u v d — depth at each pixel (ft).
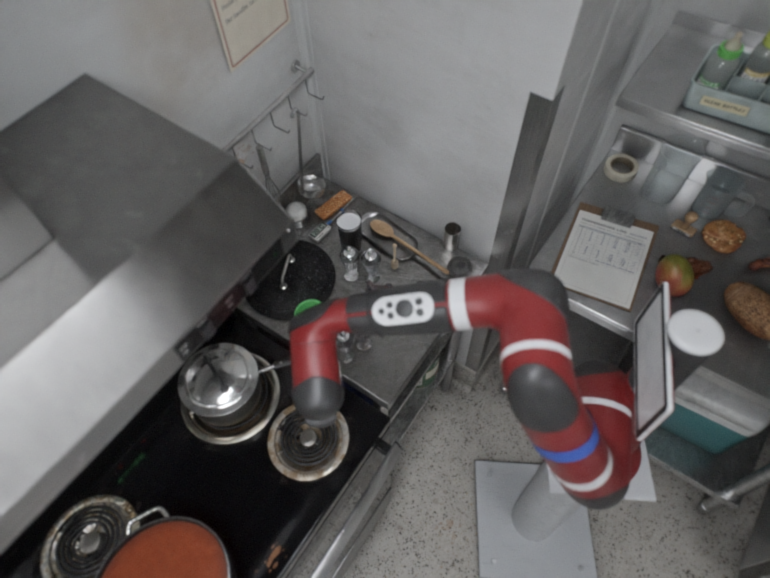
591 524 7.506
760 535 6.846
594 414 3.994
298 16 5.027
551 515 6.297
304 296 5.656
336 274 5.863
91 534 4.690
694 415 6.710
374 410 5.152
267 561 4.588
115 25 3.727
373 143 5.695
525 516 6.874
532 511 6.582
